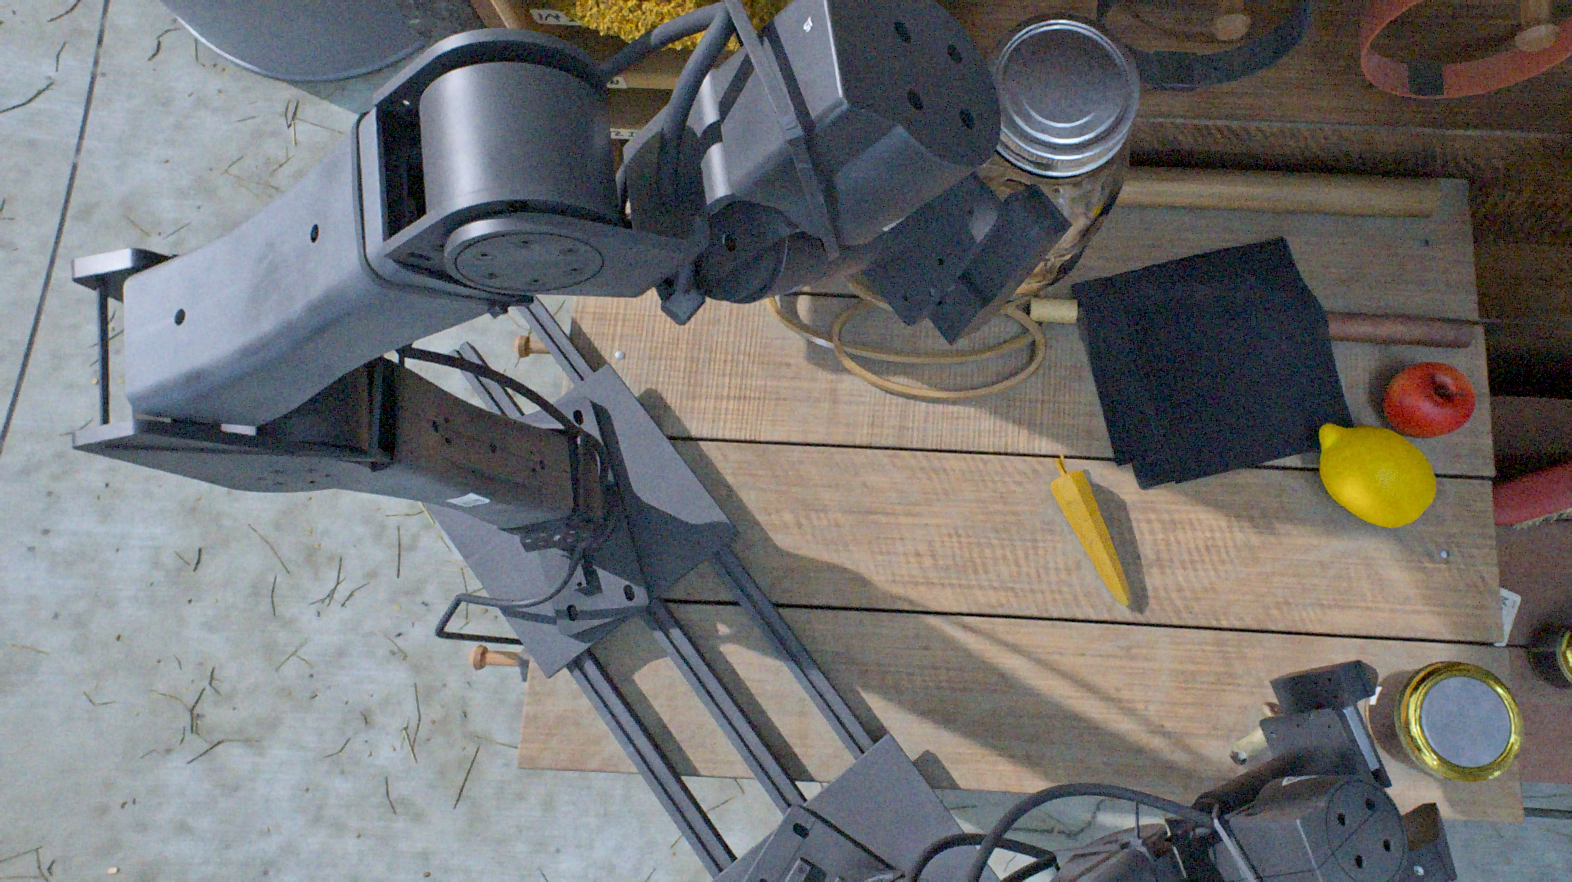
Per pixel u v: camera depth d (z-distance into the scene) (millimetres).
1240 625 871
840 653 867
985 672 863
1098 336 911
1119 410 908
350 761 1674
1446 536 888
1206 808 649
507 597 851
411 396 543
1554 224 1054
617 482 870
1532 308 1277
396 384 534
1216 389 907
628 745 831
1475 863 1637
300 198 358
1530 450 1344
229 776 1670
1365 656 866
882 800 815
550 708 858
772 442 913
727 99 325
